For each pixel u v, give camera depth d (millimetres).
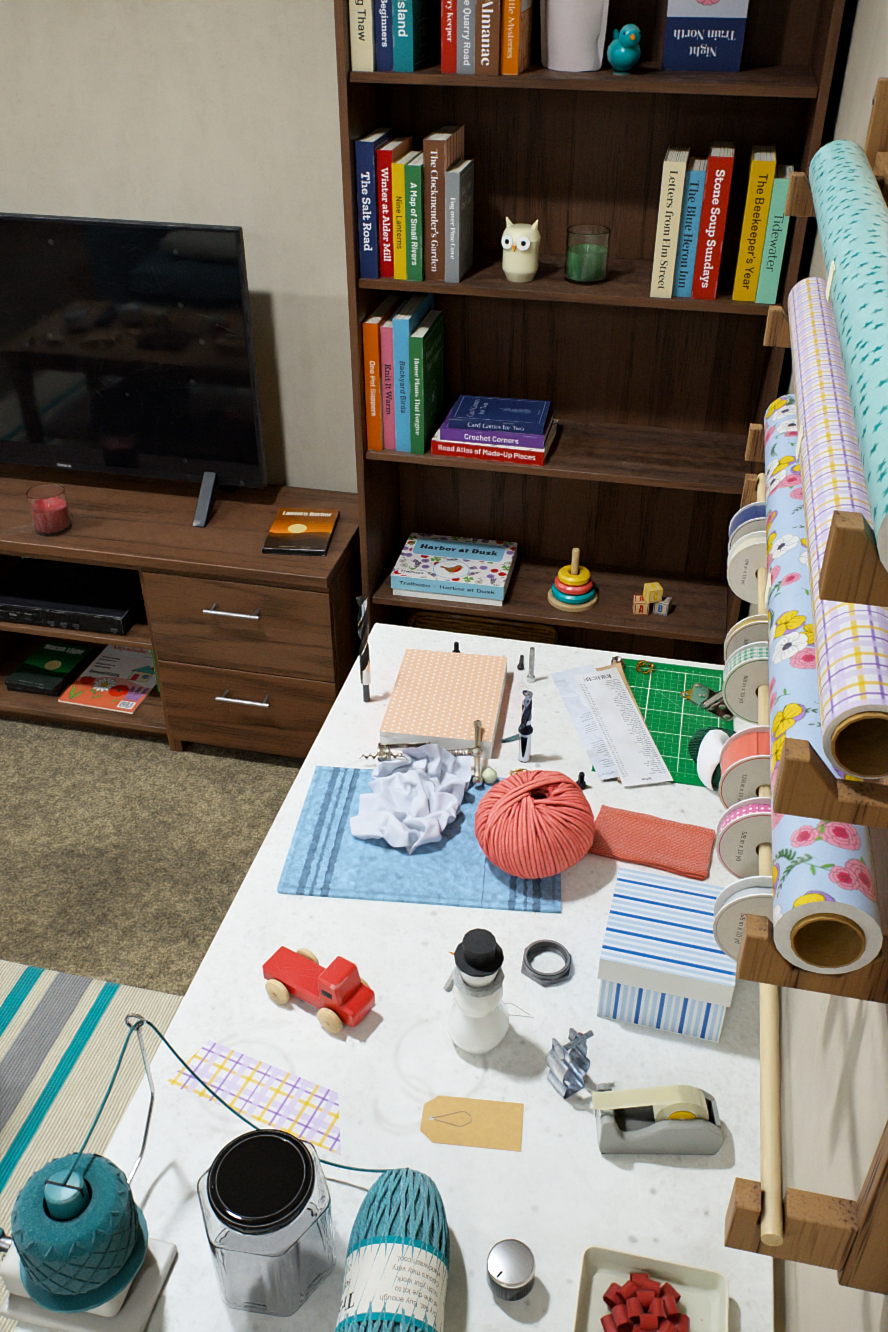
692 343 2301
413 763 1465
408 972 1214
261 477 2500
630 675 1664
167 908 2308
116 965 2187
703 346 2300
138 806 2563
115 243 2270
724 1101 1086
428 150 1982
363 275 2116
